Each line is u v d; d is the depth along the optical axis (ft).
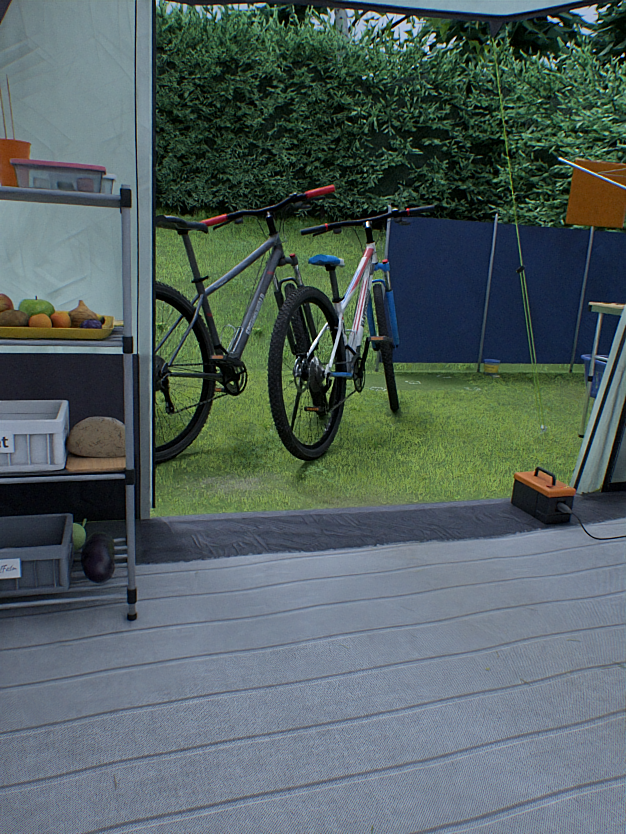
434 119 31.267
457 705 4.304
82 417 6.402
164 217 8.482
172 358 8.526
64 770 3.596
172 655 4.660
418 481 8.606
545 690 4.507
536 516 7.526
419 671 4.637
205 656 4.669
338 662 4.688
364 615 5.319
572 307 17.782
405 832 3.331
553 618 5.436
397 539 6.790
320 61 29.206
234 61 28.233
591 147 25.844
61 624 4.951
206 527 6.808
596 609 5.618
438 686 4.485
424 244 16.147
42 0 5.142
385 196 31.262
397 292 16.273
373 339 10.188
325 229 11.286
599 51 64.673
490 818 3.442
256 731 3.971
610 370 8.050
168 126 27.912
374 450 9.868
